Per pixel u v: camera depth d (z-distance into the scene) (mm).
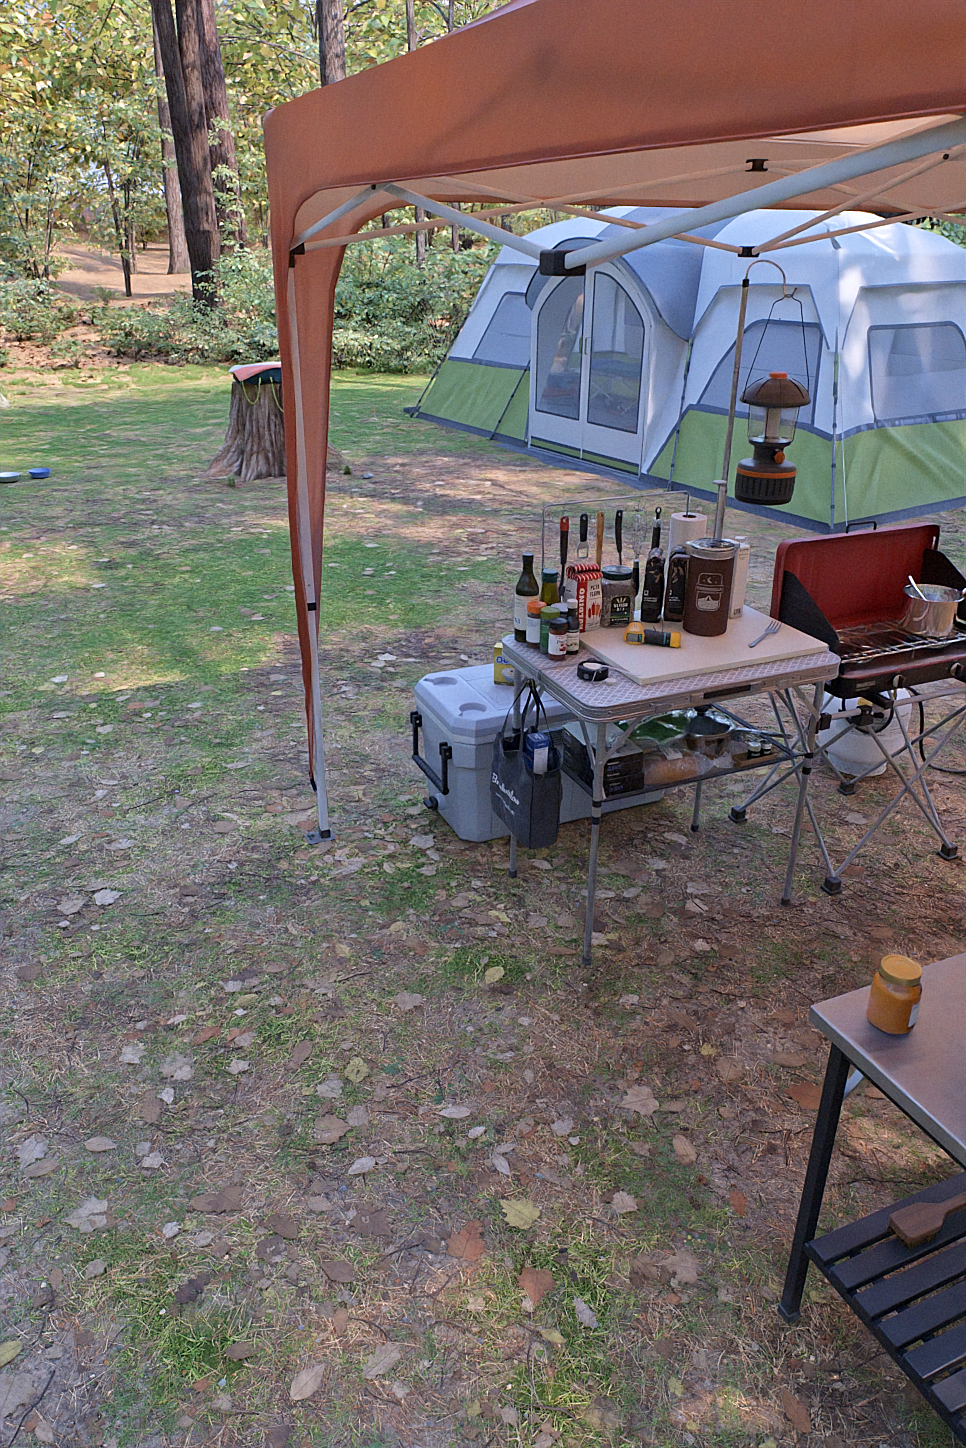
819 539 3046
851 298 7251
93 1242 2054
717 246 3192
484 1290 1966
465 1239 2066
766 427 2927
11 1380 1804
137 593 5790
